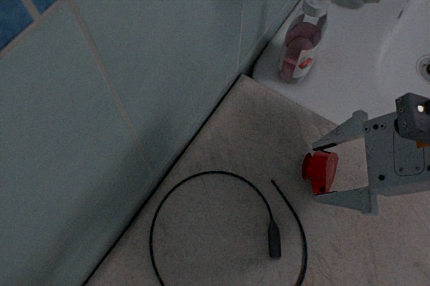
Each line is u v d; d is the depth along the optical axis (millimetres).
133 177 395
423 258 435
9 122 196
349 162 485
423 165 338
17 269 283
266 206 460
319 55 594
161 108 364
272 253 425
